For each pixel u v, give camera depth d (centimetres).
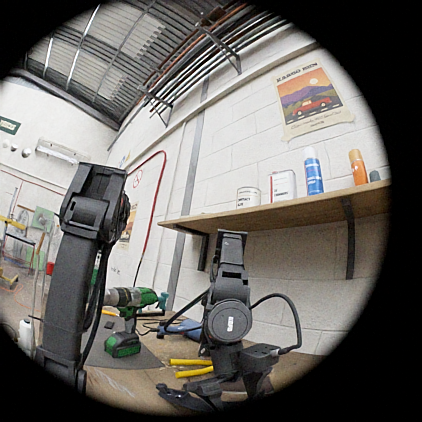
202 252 107.8
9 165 402.2
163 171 194.5
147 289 52.5
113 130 632.8
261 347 19.2
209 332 21.2
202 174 137.5
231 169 114.6
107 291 41.8
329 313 43.1
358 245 43.2
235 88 134.5
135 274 174.2
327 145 63.7
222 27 117.0
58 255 22.4
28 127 448.1
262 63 113.8
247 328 20.4
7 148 401.0
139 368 35.6
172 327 63.7
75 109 553.2
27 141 446.5
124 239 225.2
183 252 127.1
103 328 57.6
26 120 442.5
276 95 95.8
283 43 96.1
